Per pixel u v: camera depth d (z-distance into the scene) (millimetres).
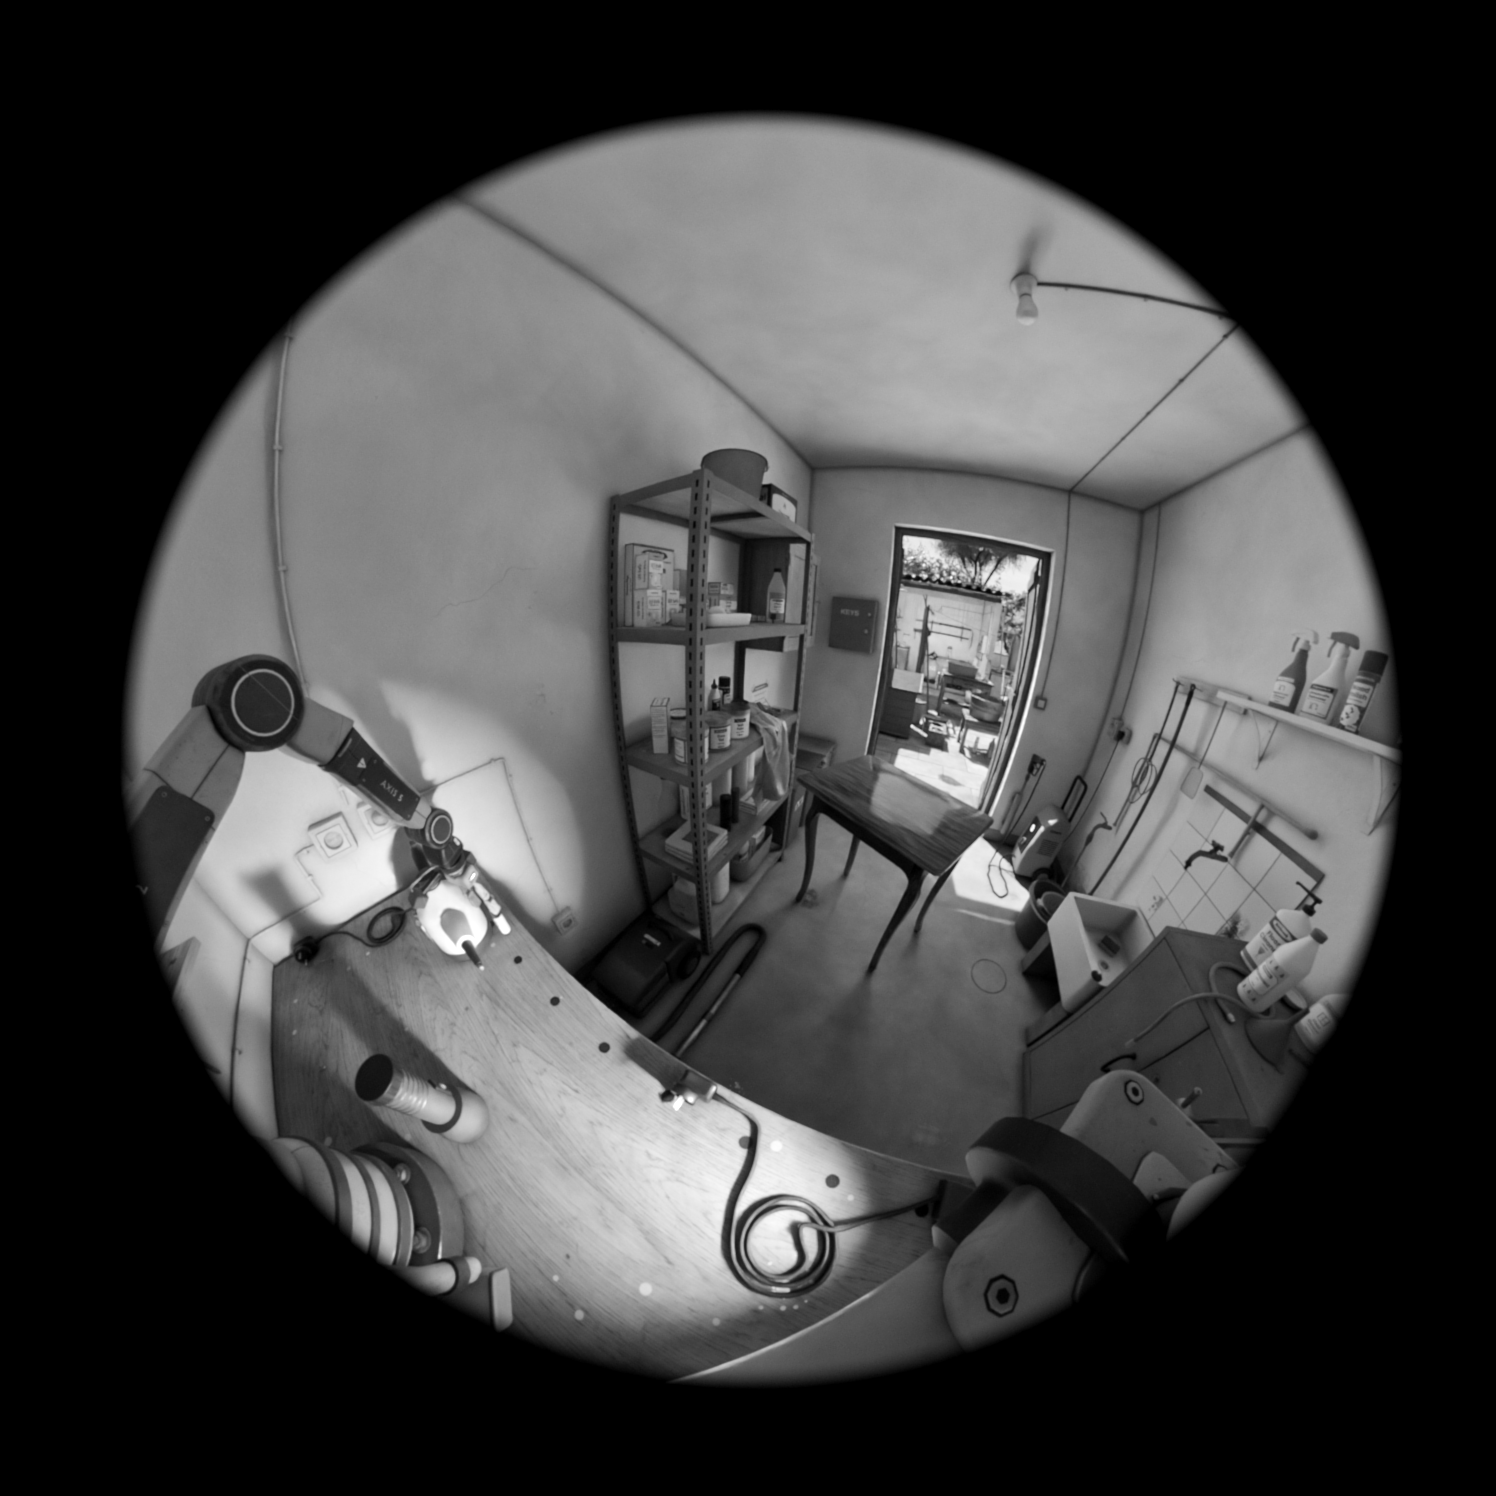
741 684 1746
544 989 402
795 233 239
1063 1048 586
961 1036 920
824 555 2097
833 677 2395
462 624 551
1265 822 331
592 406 579
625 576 913
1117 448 623
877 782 1401
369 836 419
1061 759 1739
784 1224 145
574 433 583
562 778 933
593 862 1113
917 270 287
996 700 3653
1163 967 386
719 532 1269
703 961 1325
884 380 806
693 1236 128
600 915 1183
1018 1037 845
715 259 318
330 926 313
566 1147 194
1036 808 1923
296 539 182
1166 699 906
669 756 1105
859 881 1845
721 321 561
